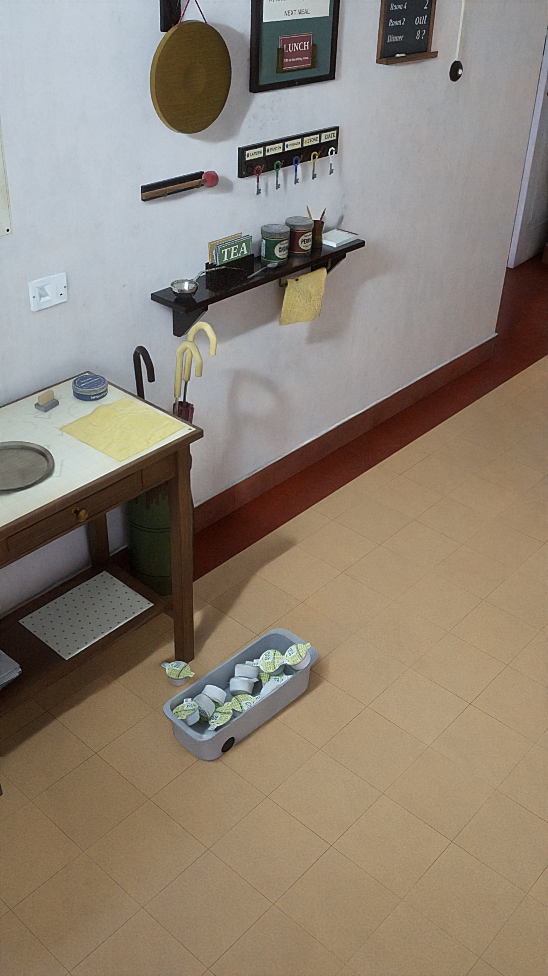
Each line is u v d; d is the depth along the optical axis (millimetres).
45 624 2420
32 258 2157
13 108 1958
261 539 3071
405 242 3367
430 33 2943
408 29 2858
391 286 3416
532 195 5140
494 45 3287
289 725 2402
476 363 4217
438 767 2301
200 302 2457
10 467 1998
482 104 3387
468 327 4035
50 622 2427
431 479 3415
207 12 2247
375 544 3070
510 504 3295
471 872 2053
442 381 4026
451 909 1975
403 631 2719
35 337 2259
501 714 2456
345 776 2269
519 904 1988
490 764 2313
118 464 2028
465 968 1863
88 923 1919
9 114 1956
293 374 3164
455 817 2177
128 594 2533
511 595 2872
